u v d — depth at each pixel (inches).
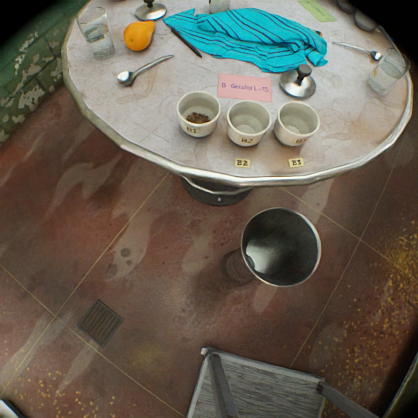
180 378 47.15
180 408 45.72
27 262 52.11
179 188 56.84
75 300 50.41
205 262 52.80
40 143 59.43
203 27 22.45
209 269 52.45
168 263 52.62
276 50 22.23
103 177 57.23
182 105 18.47
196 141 19.76
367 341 49.11
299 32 20.99
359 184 57.94
